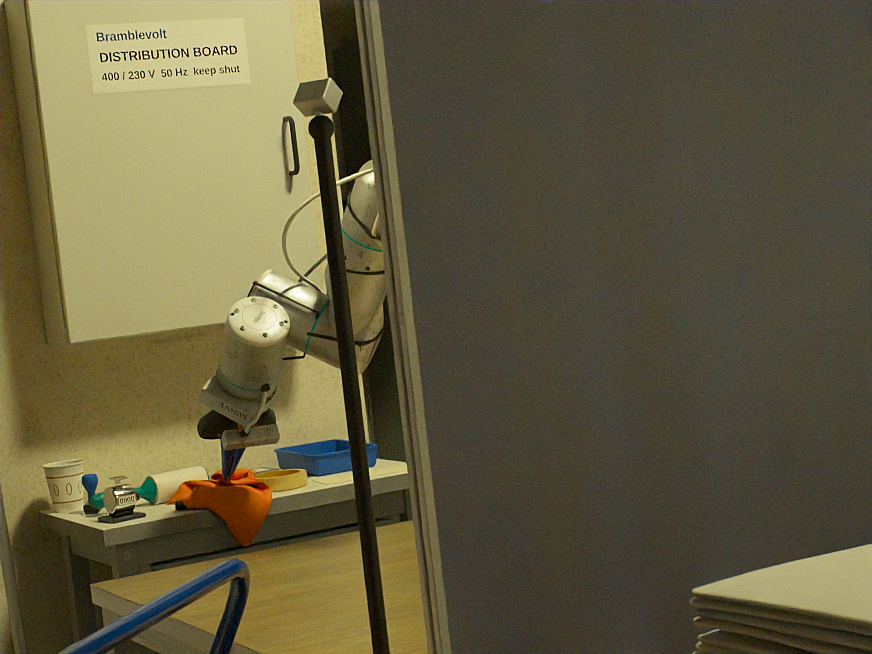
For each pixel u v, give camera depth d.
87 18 3.218
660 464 1.852
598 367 1.807
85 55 3.216
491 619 1.757
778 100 1.923
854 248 1.961
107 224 3.234
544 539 1.784
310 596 2.467
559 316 1.778
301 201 3.416
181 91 3.302
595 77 1.820
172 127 3.294
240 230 3.357
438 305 1.727
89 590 3.262
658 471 1.852
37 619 3.301
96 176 3.225
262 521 3.094
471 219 1.750
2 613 3.270
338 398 3.593
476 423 1.750
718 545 1.869
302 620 2.320
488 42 1.755
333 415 3.587
